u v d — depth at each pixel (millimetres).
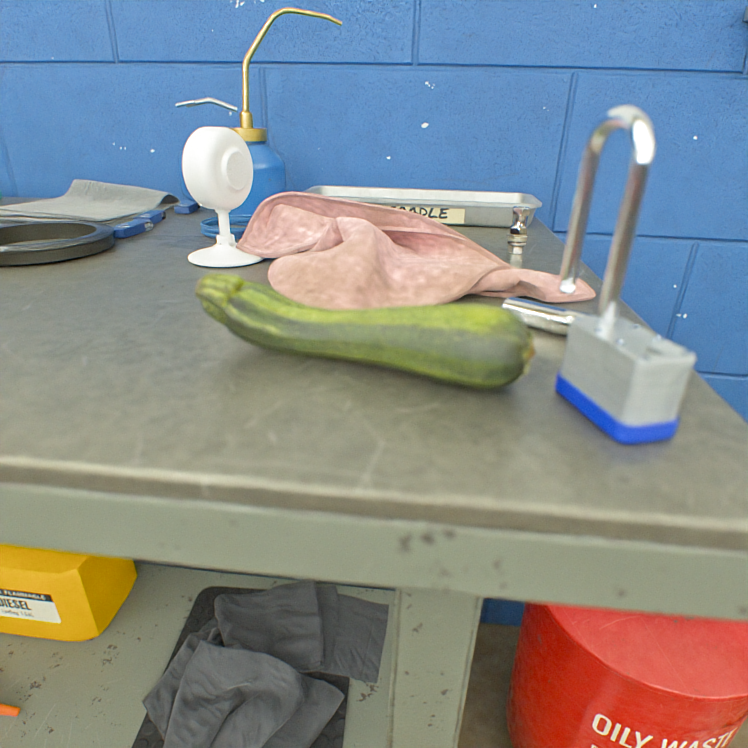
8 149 769
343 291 329
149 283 387
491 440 206
